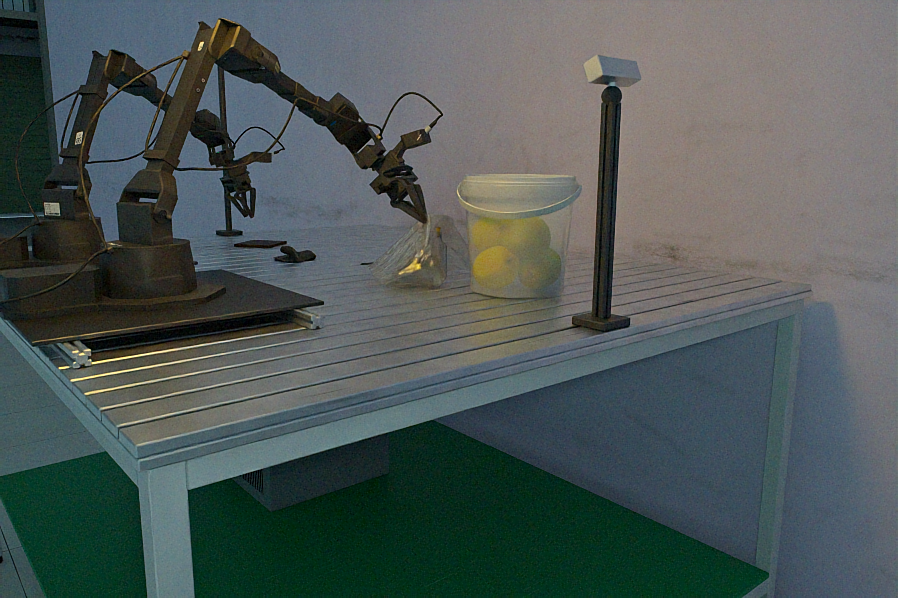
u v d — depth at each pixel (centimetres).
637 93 172.6
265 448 68.1
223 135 175.9
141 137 478.0
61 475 189.1
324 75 285.1
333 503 174.9
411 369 81.3
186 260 106.1
